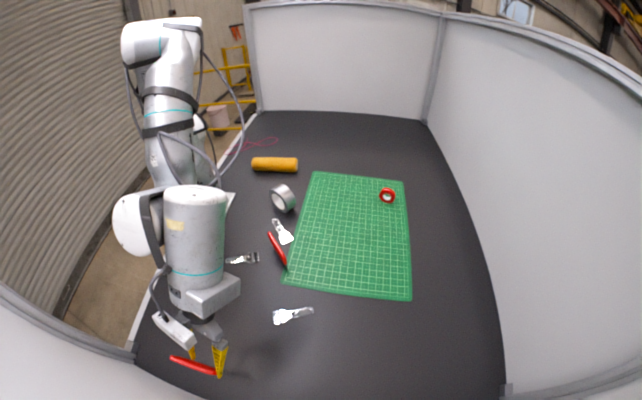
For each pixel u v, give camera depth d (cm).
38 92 83.3
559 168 36.6
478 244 78.3
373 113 157.0
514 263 55.1
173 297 30.8
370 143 129.0
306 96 155.2
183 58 34.1
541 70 36.3
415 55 118.0
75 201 149.8
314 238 85.4
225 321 64.7
